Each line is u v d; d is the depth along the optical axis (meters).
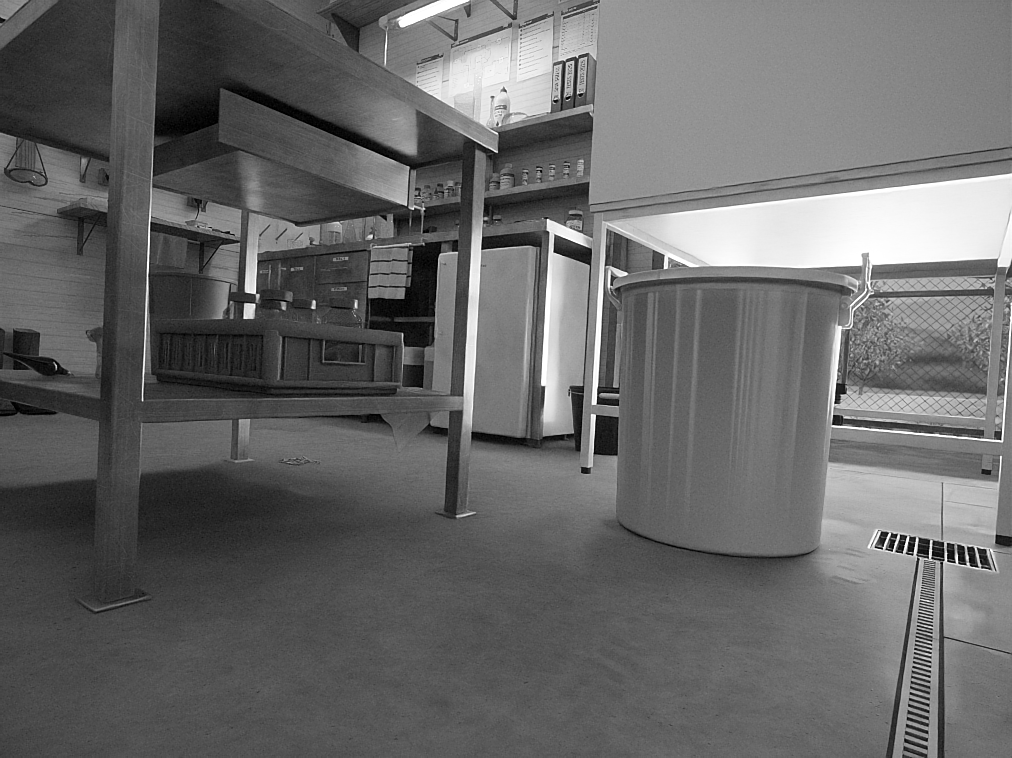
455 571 0.922
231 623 0.703
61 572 0.832
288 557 0.944
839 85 1.449
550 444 2.562
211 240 3.356
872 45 1.408
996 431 3.759
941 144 1.326
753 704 0.589
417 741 0.503
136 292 0.735
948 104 1.320
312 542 1.028
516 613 0.777
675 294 1.107
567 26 2.959
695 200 1.673
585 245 2.616
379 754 0.484
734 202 1.609
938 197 1.541
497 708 0.558
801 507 1.086
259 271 3.526
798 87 1.503
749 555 1.071
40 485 1.331
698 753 0.507
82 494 1.271
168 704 0.536
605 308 2.822
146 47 0.728
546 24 3.031
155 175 1.268
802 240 2.082
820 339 1.076
